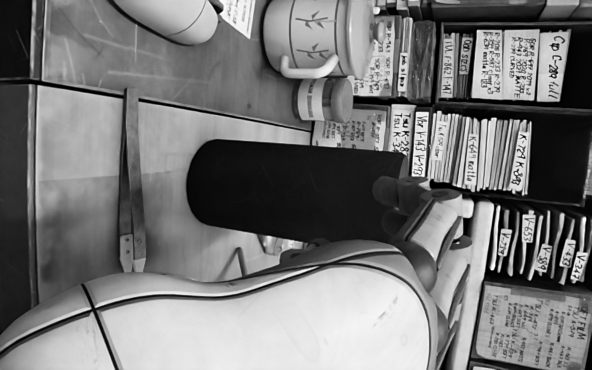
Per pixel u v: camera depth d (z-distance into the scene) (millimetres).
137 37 232
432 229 124
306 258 97
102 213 224
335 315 86
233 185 280
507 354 457
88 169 211
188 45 279
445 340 113
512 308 452
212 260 344
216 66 316
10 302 193
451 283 134
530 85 461
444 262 143
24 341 67
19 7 173
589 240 428
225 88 332
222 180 284
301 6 351
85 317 70
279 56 376
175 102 275
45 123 183
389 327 92
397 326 93
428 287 104
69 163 199
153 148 259
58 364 65
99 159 218
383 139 500
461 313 479
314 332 83
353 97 517
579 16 429
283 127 454
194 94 294
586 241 434
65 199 199
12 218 186
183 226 300
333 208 252
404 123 496
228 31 325
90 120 209
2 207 189
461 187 520
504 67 471
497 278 478
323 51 353
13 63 177
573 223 426
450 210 139
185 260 307
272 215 272
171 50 263
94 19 201
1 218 190
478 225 464
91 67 204
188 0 222
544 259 446
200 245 324
